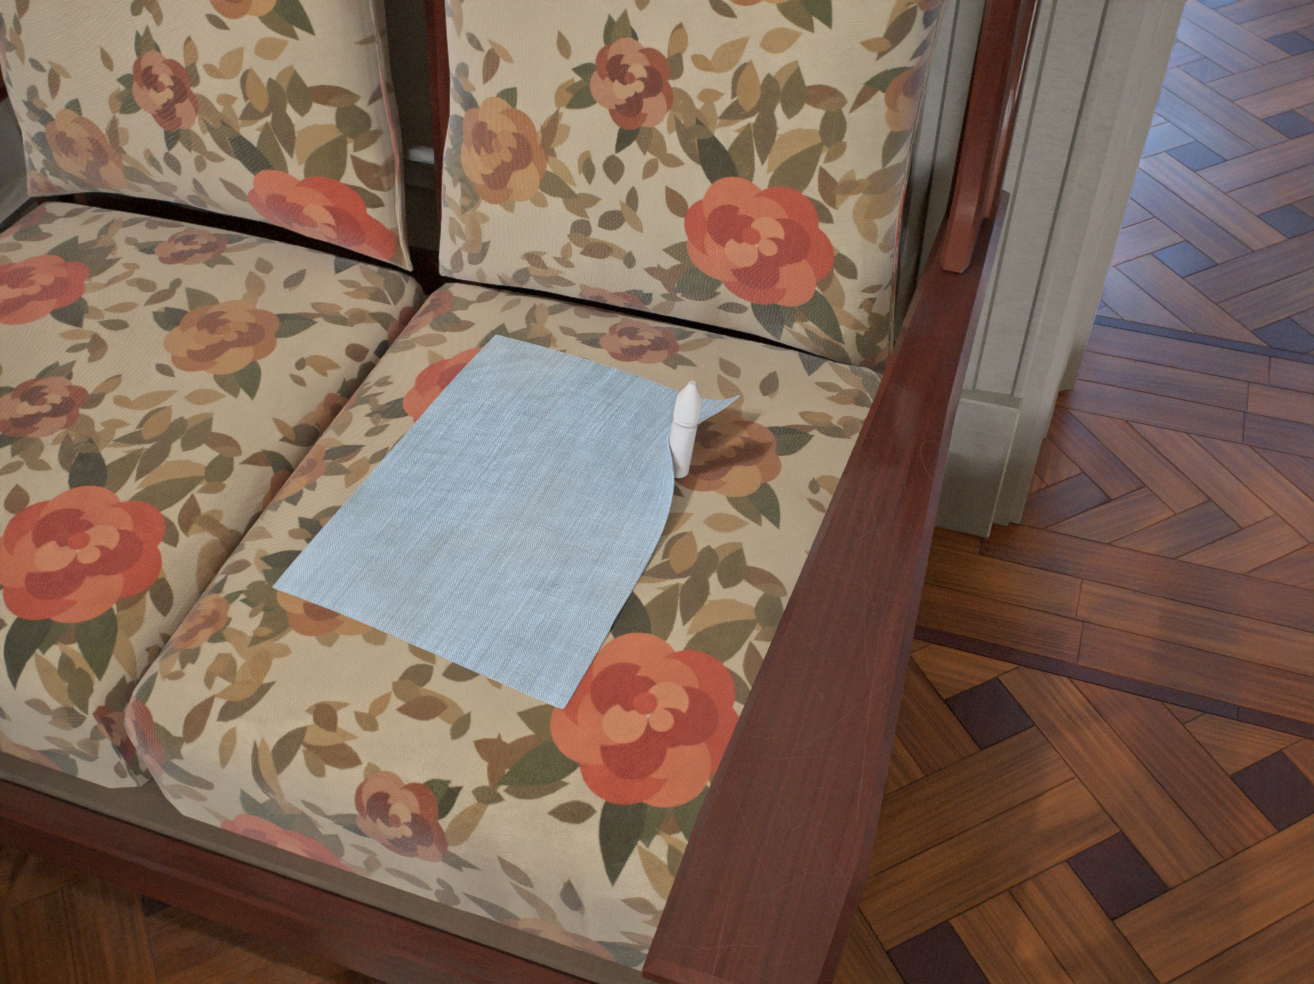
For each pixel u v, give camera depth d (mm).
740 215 1109
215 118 1230
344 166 1255
